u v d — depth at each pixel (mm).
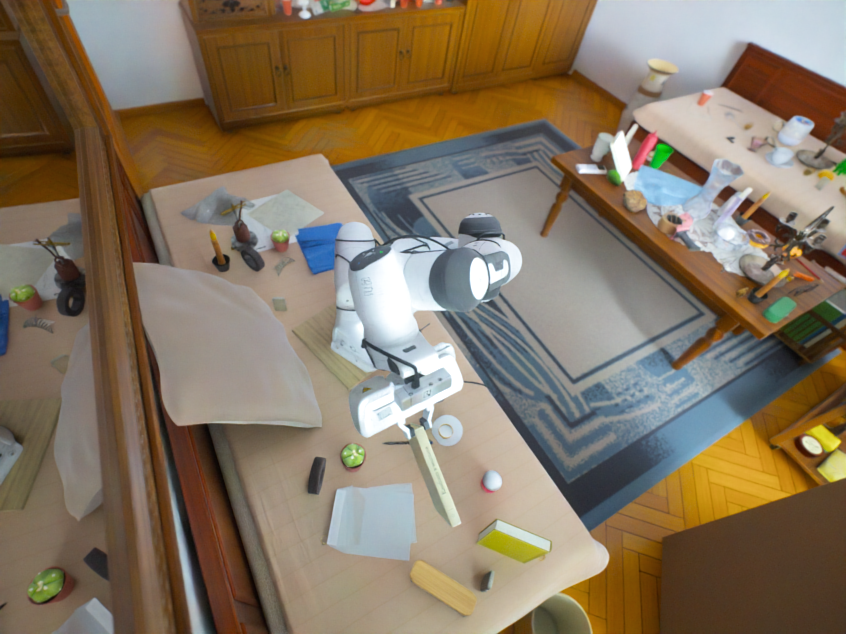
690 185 2207
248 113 2863
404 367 611
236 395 945
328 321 1425
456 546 1068
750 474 1803
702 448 1846
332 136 3021
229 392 937
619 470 1751
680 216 1939
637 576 1529
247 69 2663
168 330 973
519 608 1020
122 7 2502
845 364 2217
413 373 618
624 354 2109
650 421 1900
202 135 2879
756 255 1877
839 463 1750
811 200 2179
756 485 1776
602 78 3771
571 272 2420
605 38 3628
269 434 1190
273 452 1161
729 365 2131
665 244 1905
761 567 1132
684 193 2125
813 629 944
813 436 1805
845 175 2369
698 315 2315
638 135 2795
